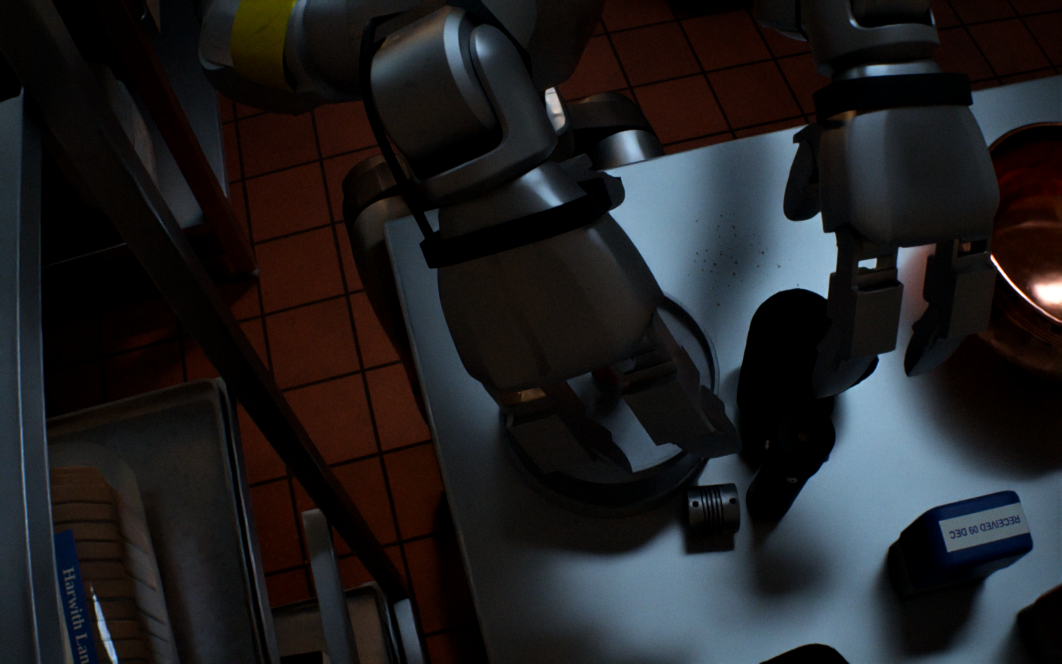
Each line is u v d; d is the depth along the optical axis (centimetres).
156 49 174.5
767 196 71.6
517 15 41.2
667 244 69.9
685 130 186.4
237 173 185.3
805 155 50.5
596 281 38.9
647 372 41.5
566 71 82.8
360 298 172.1
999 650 56.3
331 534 99.8
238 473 67.4
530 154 38.5
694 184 72.2
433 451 159.2
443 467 63.1
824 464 62.3
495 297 40.5
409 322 67.8
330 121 190.0
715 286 68.3
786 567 59.4
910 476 61.7
